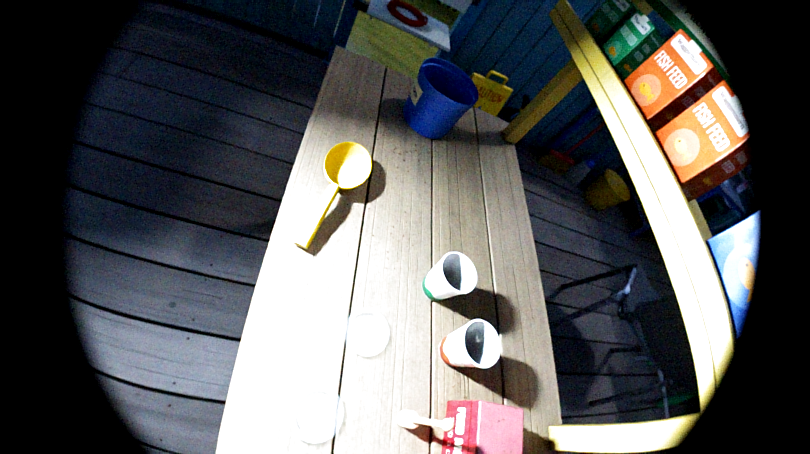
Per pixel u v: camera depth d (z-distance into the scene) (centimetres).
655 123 35.8
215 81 141.3
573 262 196.0
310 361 35.4
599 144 233.1
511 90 161.5
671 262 26.2
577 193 241.8
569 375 150.3
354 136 55.7
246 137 134.6
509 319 51.3
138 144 110.6
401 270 46.7
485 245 57.1
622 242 238.9
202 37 150.5
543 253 186.4
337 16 160.0
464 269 44.7
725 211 196.9
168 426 76.6
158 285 93.5
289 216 42.9
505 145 77.0
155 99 122.6
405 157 58.9
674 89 32.4
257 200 123.4
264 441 29.4
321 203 42.5
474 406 34.6
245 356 32.6
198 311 95.8
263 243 116.4
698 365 21.3
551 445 42.6
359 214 48.1
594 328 175.7
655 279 238.2
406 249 48.9
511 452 32.6
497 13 157.9
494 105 166.5
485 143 73.4
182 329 93.4
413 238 50.6
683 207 26.2
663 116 34.7
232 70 148.9
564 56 175.4
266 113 145.7
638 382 171.3
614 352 171.4
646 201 30.0
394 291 44.5
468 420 34.4
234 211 117.0
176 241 102.4
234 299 102.7
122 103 114.5
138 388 77.5
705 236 31.8
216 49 150.8
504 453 32.2
